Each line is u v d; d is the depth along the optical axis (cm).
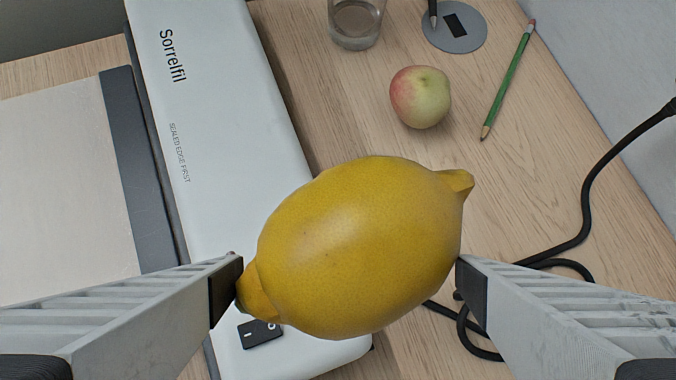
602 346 5.2
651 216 38.3
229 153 30.3
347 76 42.2
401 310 10.3
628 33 35.7
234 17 34.8
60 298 7.7
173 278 9.3
